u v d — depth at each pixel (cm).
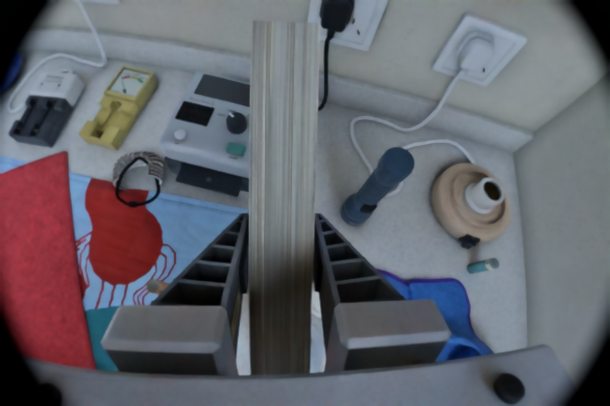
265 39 9.0
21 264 30.0
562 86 34.0
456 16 29.7
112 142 35.7
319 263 9.4
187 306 6.4
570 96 35.0
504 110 40.7
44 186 33.9
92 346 28.6
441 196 38.7
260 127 9.2
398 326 6.2
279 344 10.1
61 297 29.7
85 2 34.3
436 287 36.4
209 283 7.7
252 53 8.9
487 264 34.2
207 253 9.1
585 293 29.0
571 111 36.0
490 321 36.0
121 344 5.4
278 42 9.0
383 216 39.4
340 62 39.1
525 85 35.7
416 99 41.6
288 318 10.0
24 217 32.1
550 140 39.5
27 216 32.2
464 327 34.6
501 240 40.6
